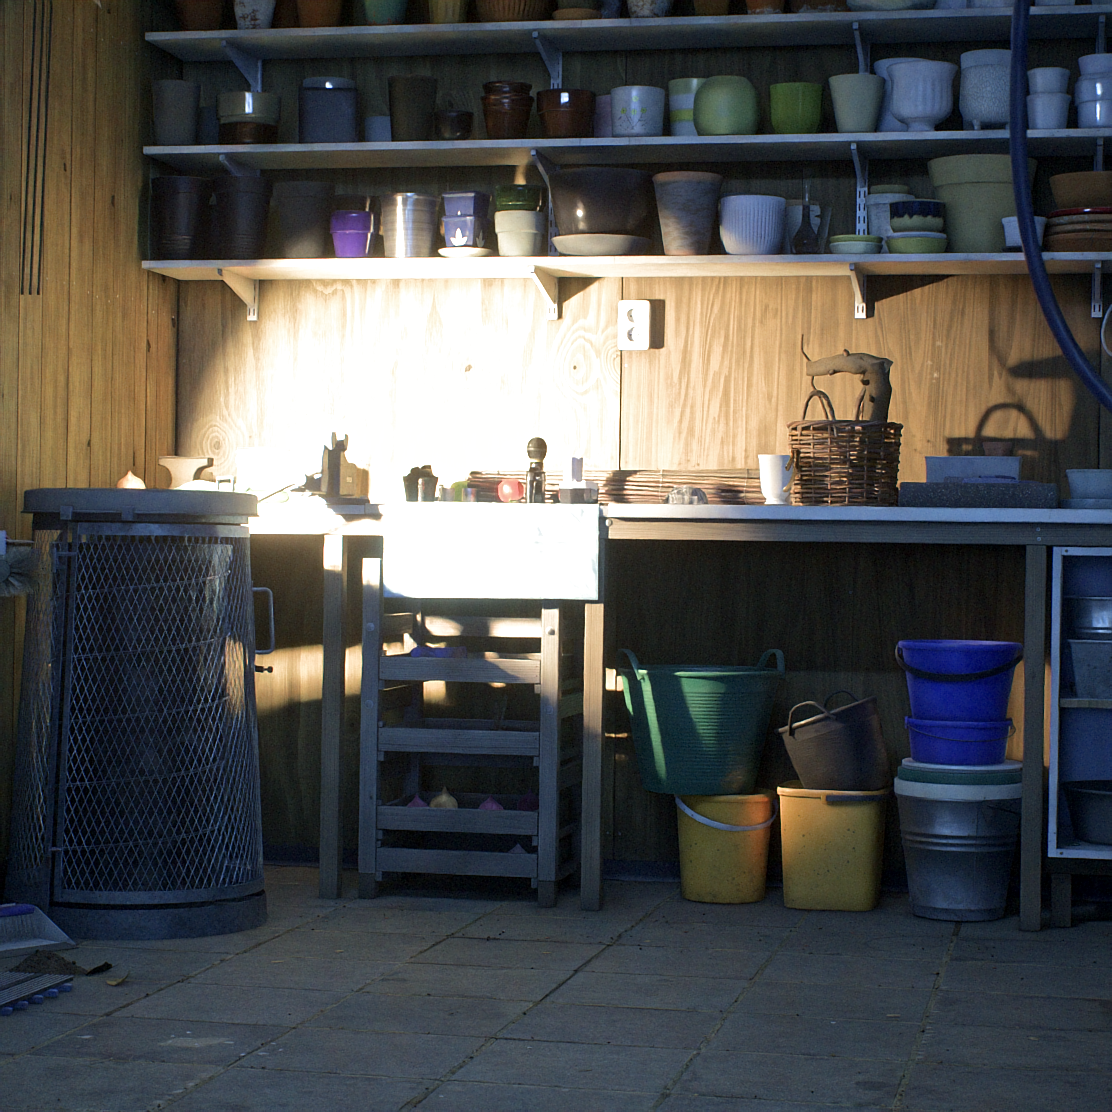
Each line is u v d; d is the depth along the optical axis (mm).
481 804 6000
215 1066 3986
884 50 6228
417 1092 3823
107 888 5350
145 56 6356
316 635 6532
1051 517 5553
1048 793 6143
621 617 6364
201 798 5431
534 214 6109
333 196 6227
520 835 6239
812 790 5847
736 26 6045
